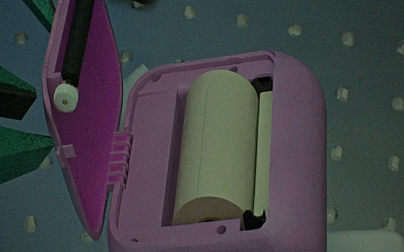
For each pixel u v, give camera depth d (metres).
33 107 0.989
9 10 1.039
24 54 1.016
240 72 0.639
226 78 0.624
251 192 0.590
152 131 0.627
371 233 0.820
